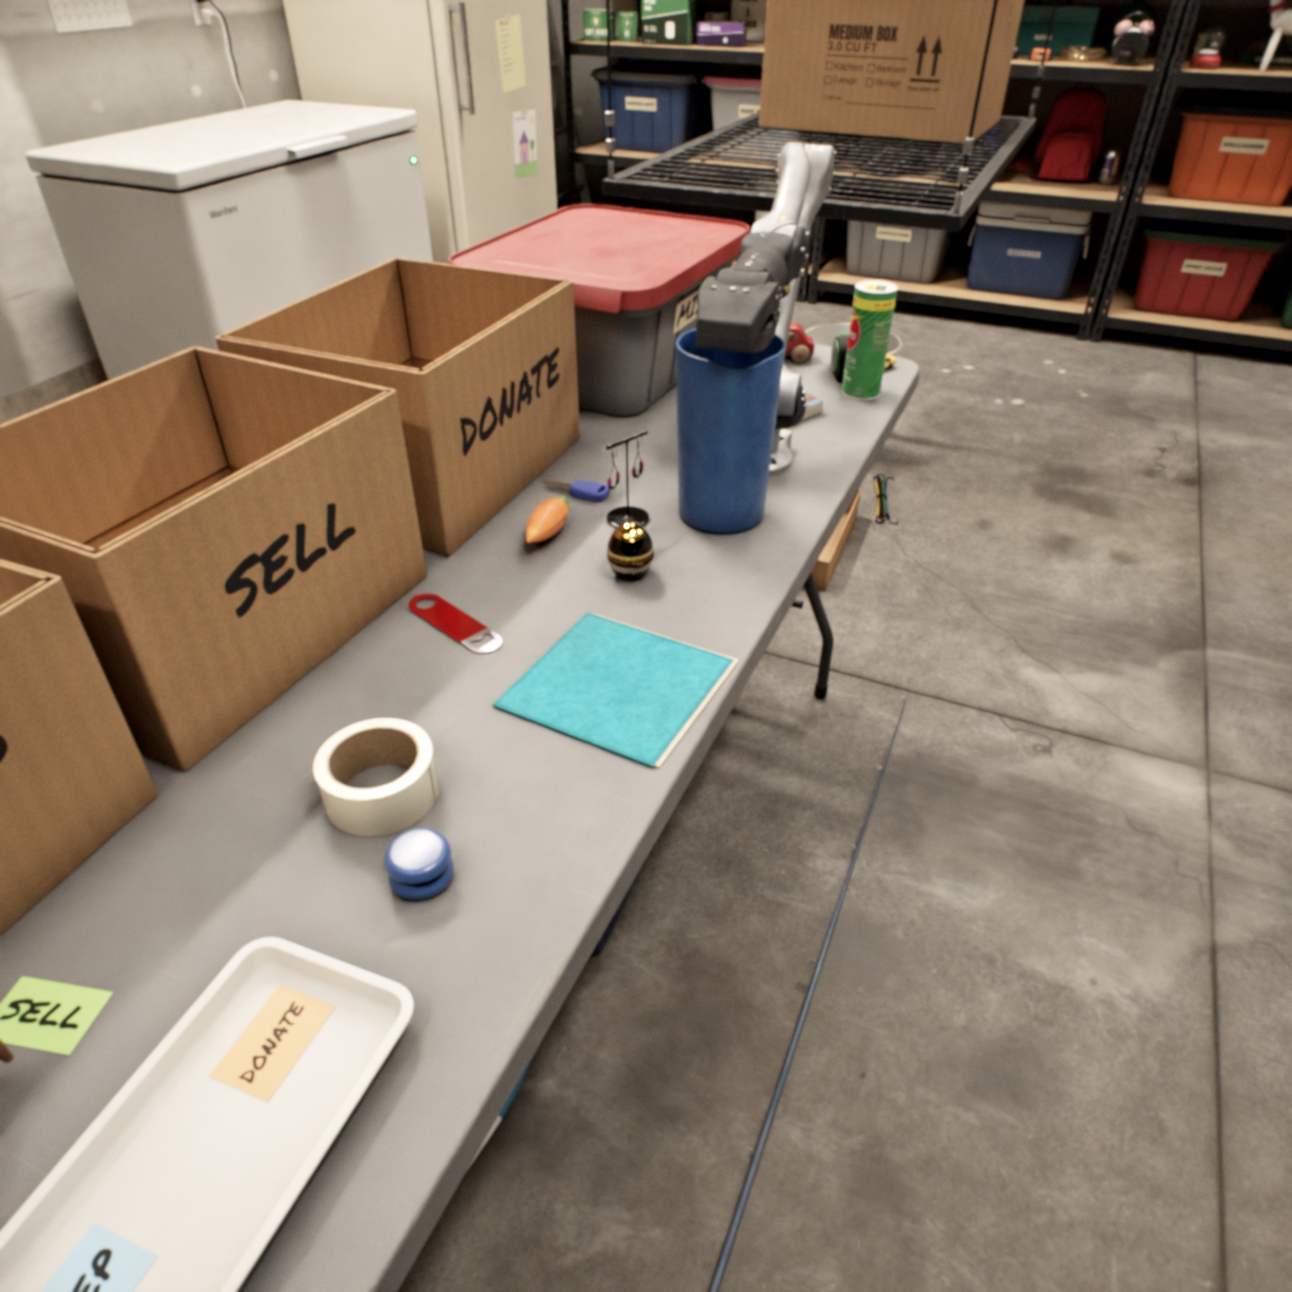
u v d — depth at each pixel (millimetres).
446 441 1127
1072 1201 1282
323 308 1293
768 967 1569
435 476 1130
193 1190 594
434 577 1159
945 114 2313
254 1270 562
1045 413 3353
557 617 1093
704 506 1218
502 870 800
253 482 869
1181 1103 1389
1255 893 1690
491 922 758
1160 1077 1420
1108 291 3801
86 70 2945
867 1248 1236
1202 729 2035
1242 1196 1287
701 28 3957
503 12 3550
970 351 3841
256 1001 698
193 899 776
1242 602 2417
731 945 1603
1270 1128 1360
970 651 2253
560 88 4741
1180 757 1966
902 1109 1381
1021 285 4038
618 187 1991
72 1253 565
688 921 1642
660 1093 1400
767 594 1130
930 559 2580
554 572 1169
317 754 843
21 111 2803
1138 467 3019
